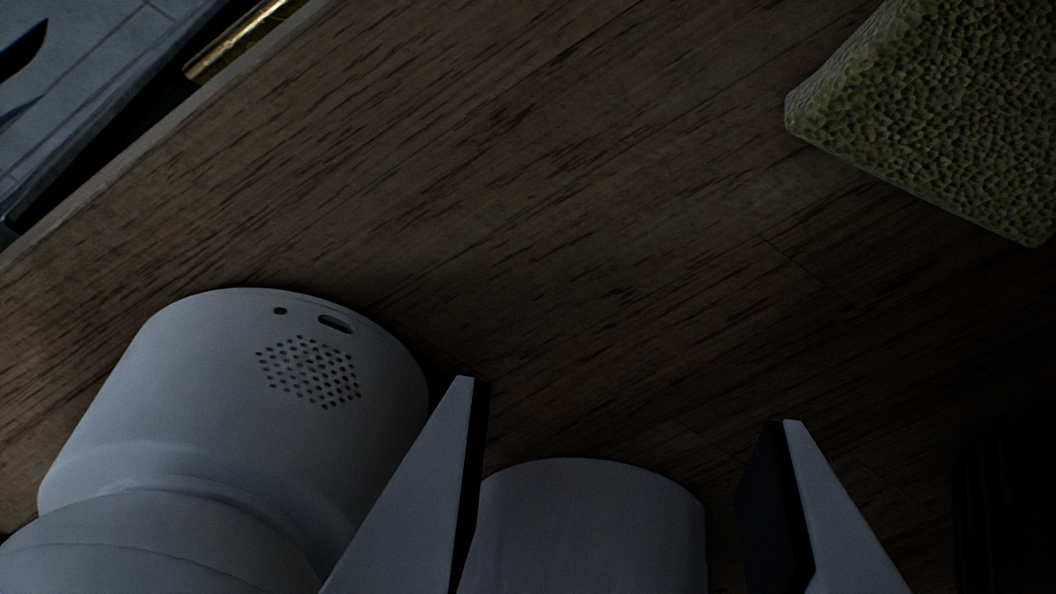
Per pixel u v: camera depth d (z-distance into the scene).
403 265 0.397
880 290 0.380
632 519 0.415
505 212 0.380
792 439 0.174
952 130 0.320
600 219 0.377
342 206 0.386
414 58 0.352
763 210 0.368
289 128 0.371
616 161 0.364
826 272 0.379
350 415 0.376
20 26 1.399
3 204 0.697
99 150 0.697
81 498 0.364
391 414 0.392
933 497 0.430
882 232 0.367
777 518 0.163
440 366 0.420
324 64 0.357
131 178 0.389
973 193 0.331
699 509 0.440
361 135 0.370
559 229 0.381
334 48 0.353
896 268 0.374
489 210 0.380
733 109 0.349
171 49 0.769
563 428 0.431
